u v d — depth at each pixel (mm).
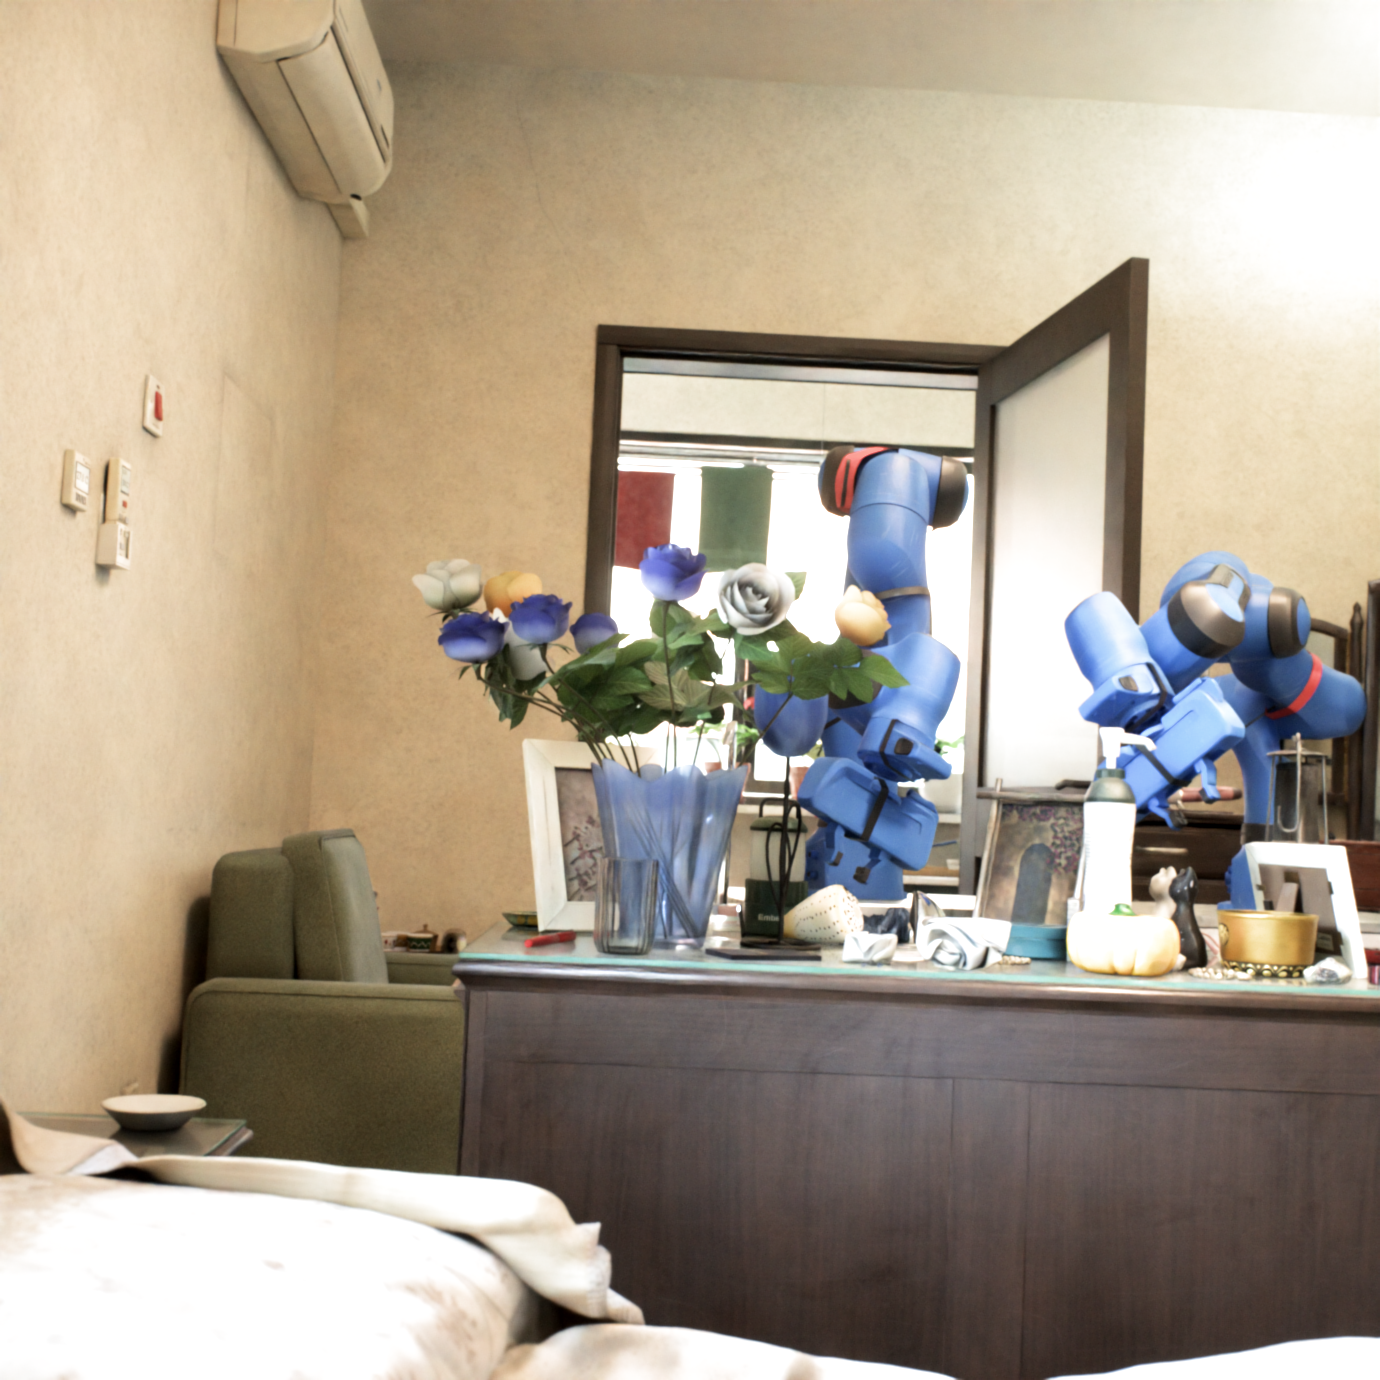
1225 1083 1841
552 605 1844
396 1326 1038
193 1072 3082
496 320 4538
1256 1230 1834
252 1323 962
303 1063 3084
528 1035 1818
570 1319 1401
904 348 4558
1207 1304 1827
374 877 4440
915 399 6743
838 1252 1817
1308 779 2228
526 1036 1818
